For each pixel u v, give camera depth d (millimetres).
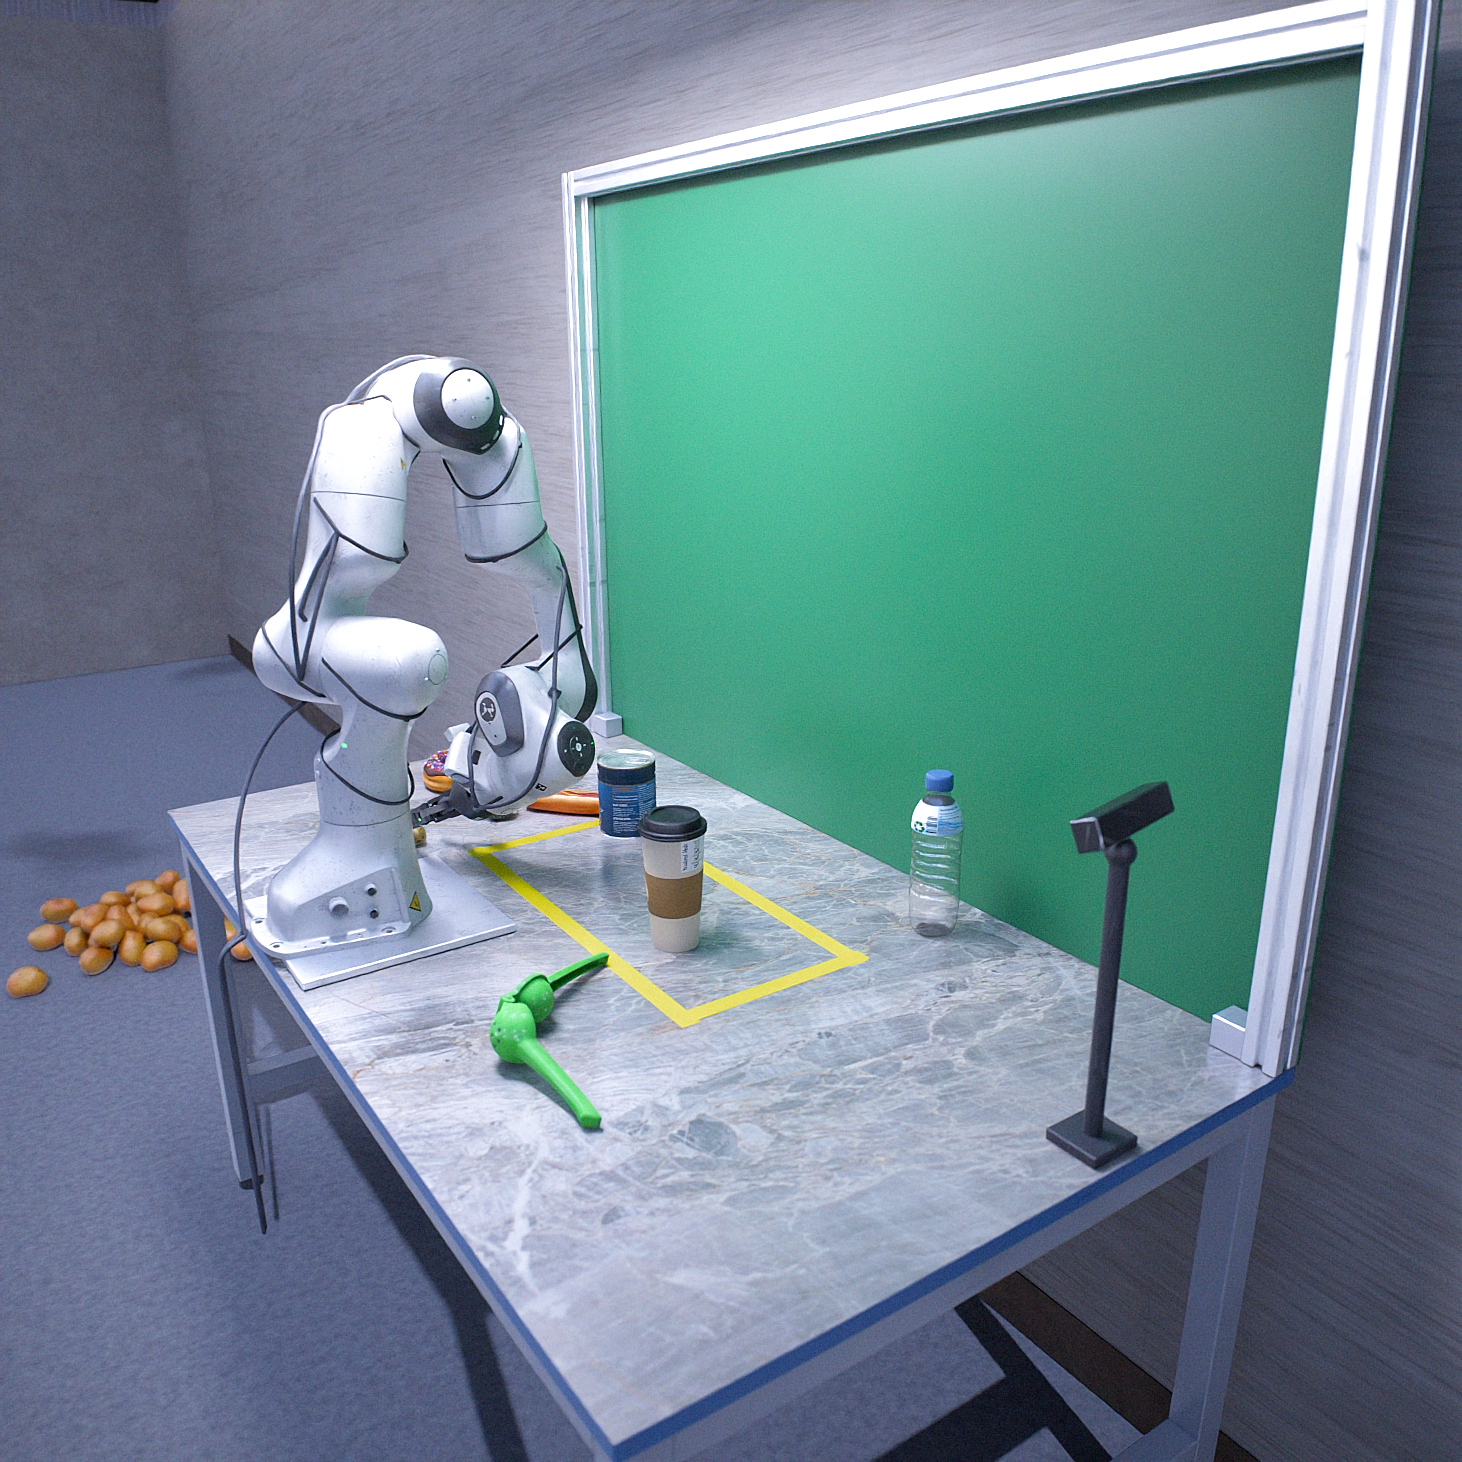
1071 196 1294
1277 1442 1467
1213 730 1272
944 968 1467
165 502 5627
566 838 1860
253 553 5188
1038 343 1368
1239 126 1124
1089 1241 1687
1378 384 1036
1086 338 1313
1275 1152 1403
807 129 1569
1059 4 1370
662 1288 970
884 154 1508
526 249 2582
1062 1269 1743
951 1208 1058
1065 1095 1216
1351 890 1269
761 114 1852
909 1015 1366
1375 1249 1312
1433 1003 1213
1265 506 1177
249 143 4219
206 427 5570
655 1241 1022
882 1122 1178
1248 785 1249
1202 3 1225
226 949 1484
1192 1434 1392
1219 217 1159
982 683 1538
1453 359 1089
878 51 1622
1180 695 1298
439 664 1449
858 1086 1236
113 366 5365
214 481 5616
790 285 1704
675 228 1907
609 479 2218
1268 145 1104
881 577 1659
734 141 1683
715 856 1792
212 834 1882
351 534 1428
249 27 4002
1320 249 1084
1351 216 1016
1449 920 1185
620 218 2032
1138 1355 1643
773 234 1714
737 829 1890
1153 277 1231
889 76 1614
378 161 3212
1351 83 1031
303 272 3929
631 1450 839
